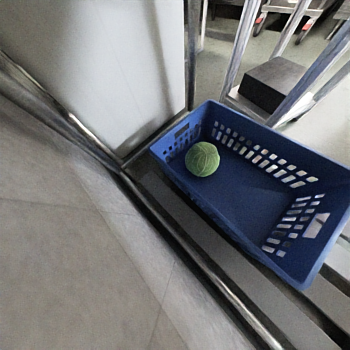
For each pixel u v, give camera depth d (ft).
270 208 1.521
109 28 1.086
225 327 0.926
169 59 1.680
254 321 0.996
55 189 0.604
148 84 1.689
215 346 0.642
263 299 1.206
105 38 1.107
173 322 0.536
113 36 1.137
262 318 1.372
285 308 1.162
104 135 1.695
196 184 1.769
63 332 0.259
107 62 1.224
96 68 1.192
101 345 0.290
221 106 1.496
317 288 1.192
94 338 0.290
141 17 1.194
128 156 2.561
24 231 0.349
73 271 0.370
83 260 0.425
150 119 2.127
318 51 3.264
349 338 1.223
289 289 1.442
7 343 0.201
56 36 0.915
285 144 1.238
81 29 0.978
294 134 2.301
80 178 0.944
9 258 0.281
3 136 0.604
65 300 0.302
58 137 1.326
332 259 1.267
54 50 0.948
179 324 0.556
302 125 2.363
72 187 0.746
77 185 0.817
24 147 0.673
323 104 2.512
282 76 1.818
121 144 2.012
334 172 1.089
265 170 1.651
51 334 0.244
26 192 0.457
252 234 1.430
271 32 3.979
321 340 1.058
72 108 1.260
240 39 1.593
